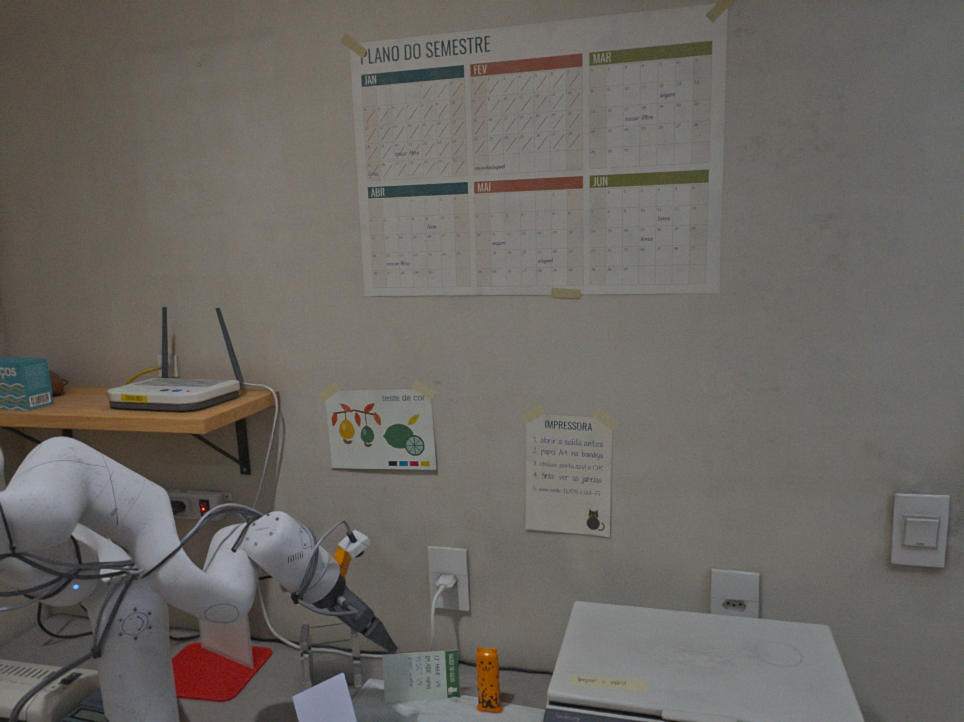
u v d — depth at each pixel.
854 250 1.046
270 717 1.208
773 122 1.043
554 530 1.246
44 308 1.453
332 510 1.361
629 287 1.139
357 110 1.204
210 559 0.984
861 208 1.033
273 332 1.324
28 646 1.460
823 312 1.072
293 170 1.255
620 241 1.130
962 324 1.026
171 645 1.442
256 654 1.390
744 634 1.059
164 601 1.026
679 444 1.164
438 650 1.355
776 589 1.165
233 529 1.015
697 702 0.909
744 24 1.030
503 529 1.274
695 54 1.053
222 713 1.223
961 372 1.038
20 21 1.346
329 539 1.374
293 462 1.364
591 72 1.096
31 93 1.368
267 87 1.240
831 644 1.025
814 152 1.036
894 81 0.994
